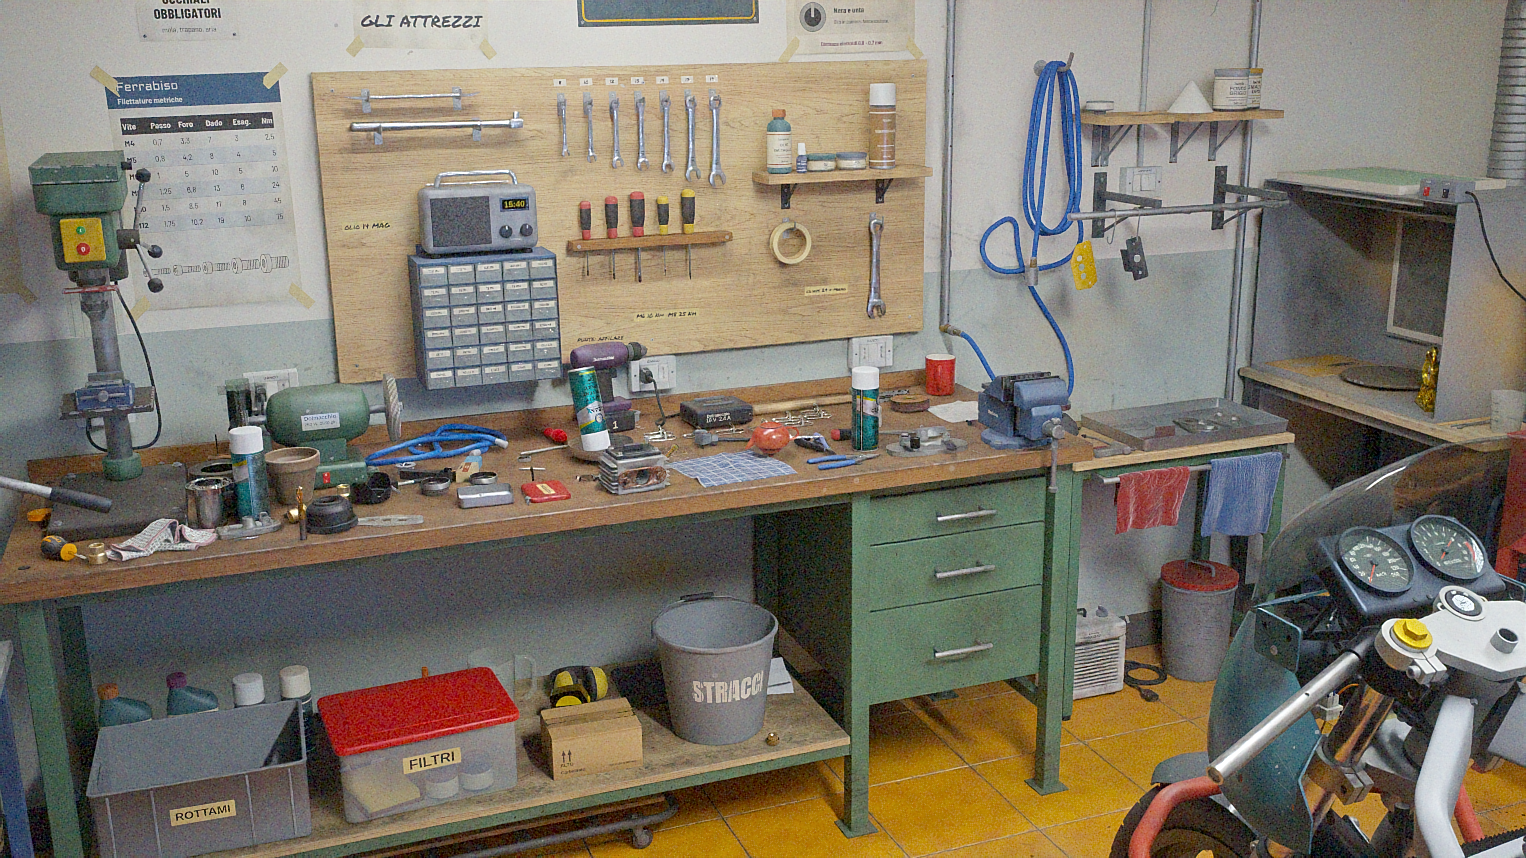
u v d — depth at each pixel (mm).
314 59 3209
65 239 2730
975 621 3453
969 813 3517
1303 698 1525
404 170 3307
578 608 3754
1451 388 3662
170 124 3135
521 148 3390
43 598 2612
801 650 4025
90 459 3223
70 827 2774
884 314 3802
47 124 3053
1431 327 4138
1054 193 3965
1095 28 3888
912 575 3358
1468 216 3546
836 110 3648
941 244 3878
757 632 3472
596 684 3523
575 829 3470
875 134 3605
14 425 3169
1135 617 4422
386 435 3447
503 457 3308
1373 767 1655
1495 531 4244
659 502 3000
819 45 3619
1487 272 3612
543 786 3167
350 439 3127
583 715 3272
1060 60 3874
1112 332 4142
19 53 3003
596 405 3256
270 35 3166
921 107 3730
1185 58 4011
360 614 3550
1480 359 3674
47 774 2735
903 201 3776
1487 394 3712
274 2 3153
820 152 3660
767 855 3350
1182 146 4025
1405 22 4250
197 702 3180
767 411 3640
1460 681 1577
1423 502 3993
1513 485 3475
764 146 3603
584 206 3438
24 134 3042
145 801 2852
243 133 3191
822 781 3677
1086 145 3965
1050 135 3917
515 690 3633
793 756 3333
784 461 3248
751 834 3438
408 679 3634
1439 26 4238
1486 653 1544
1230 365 4288
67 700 3349
